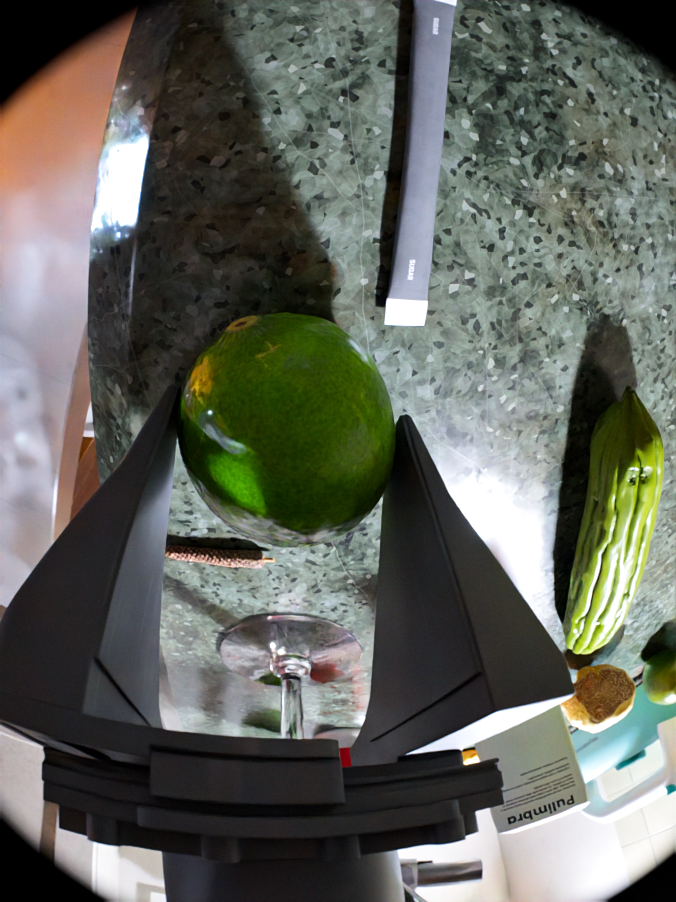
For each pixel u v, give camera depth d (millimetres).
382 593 121
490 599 84
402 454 115
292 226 111
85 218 155
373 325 131
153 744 50
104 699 61
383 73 86
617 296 130
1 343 180
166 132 89
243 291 121
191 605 201
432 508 98
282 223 110
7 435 213
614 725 366
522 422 157
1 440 214
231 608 204
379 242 117
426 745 89
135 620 81
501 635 79
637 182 104
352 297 126
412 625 101
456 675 79
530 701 69
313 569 192
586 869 416
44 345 187
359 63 84
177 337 126
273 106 90
